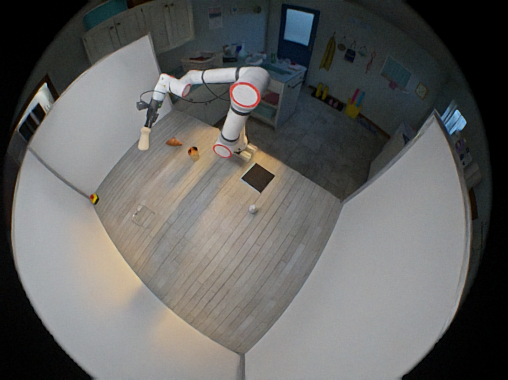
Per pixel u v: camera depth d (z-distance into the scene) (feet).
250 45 7.777
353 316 0.900
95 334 0.475
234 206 3.239
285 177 3.524
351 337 0.689
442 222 0.475
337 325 0.985
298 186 3.437
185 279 2.599
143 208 3.169
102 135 2.817
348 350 0.575
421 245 0.639
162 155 3.769
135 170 3.589
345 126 8.351
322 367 0.588
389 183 1.654
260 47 8.590
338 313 1.134
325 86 8.308
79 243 1.520
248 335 2.131
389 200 1.494
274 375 0.868
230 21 5.192
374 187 2.107
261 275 2.681
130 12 1.337
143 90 3.194
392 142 5.119
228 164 3.646
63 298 0.442
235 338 2.093
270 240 2.962
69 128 1.750
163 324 1.675
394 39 2.742
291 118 8.322
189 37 3.852
